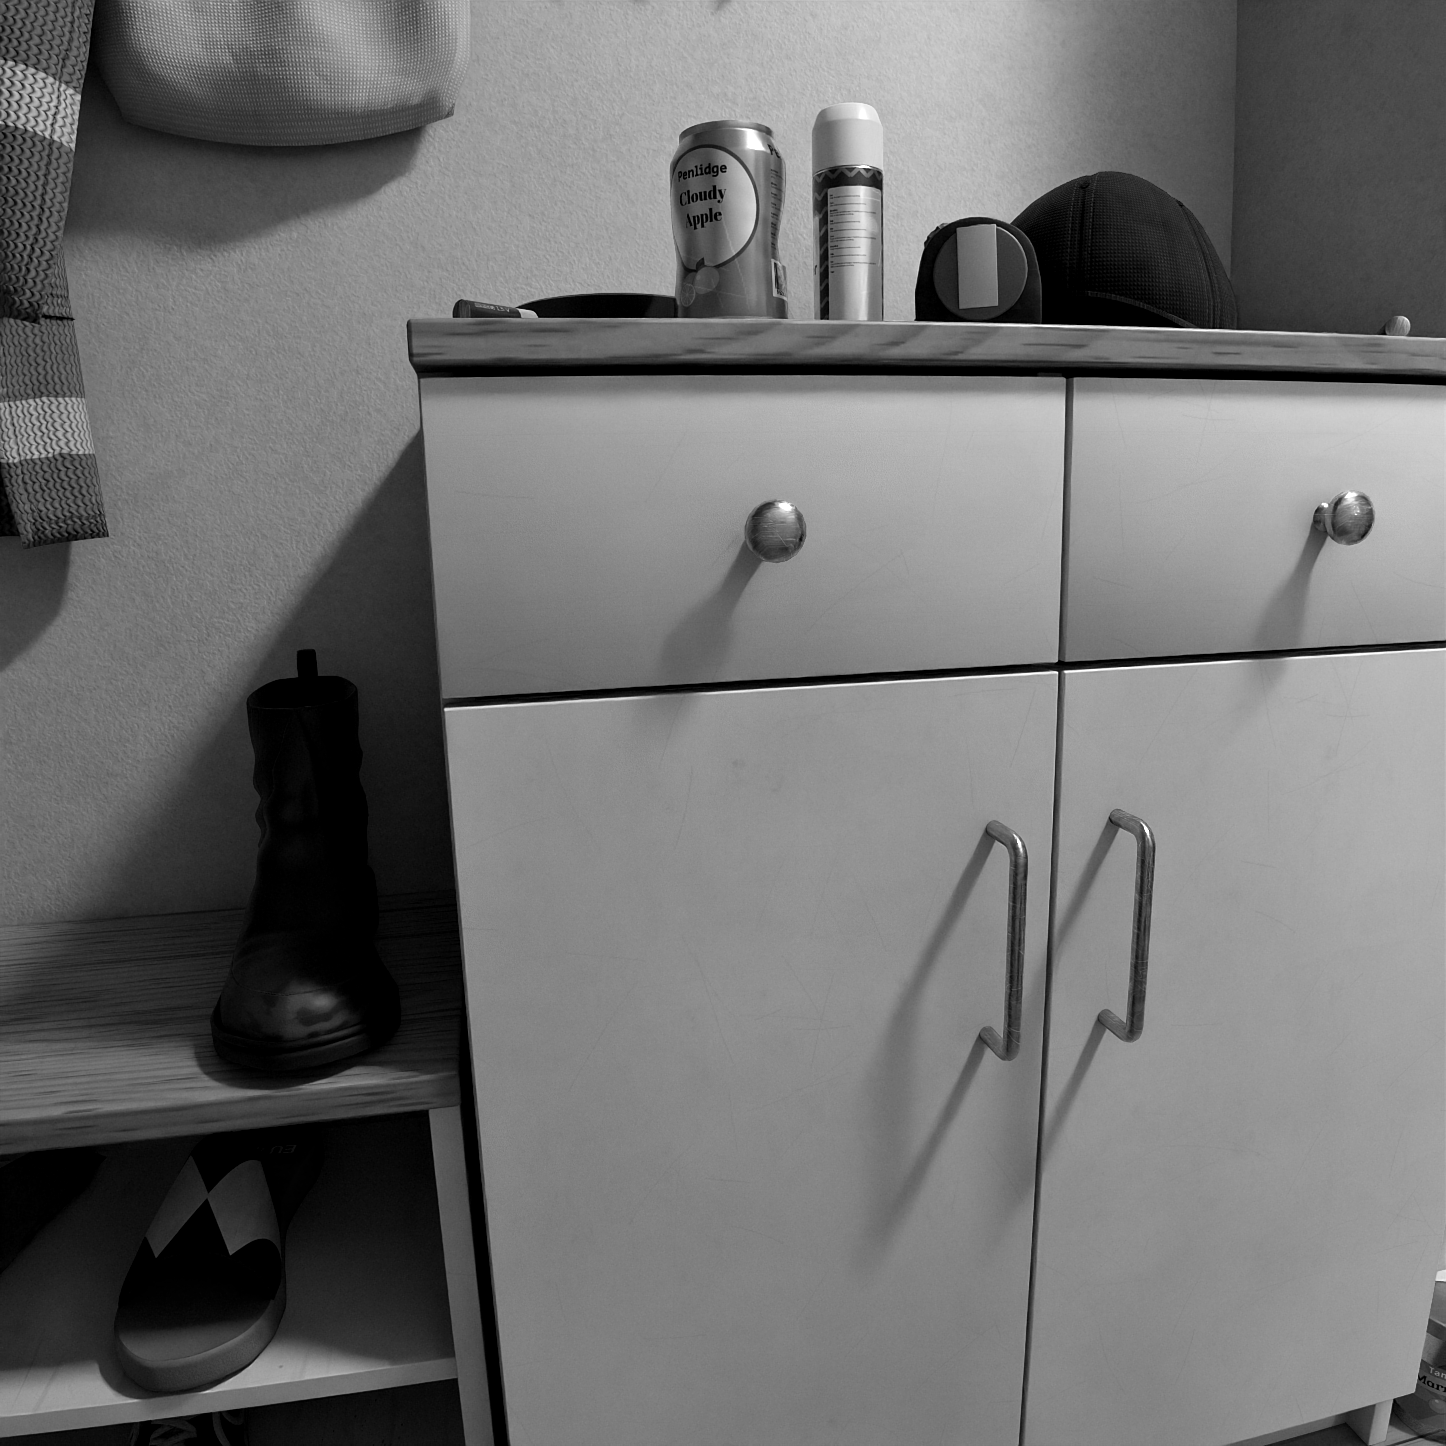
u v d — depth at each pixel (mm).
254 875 861
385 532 832
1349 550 627
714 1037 601
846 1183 638
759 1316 644
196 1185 695
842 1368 664
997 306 598
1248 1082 686
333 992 586
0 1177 790
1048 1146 663
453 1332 626
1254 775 642
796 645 568
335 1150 861
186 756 833
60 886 831
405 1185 814
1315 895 669
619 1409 636
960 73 854
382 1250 739
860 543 565
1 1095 563
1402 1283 755
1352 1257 738
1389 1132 722
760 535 526
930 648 584
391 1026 612
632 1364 632
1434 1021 711
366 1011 598
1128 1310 703
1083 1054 655
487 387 512
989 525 577
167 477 792
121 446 782
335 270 789
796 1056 614
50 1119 545
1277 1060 688
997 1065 643
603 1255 614
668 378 529
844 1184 637
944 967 623
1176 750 628
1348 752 654
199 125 723
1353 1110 711
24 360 694
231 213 767
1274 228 874
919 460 563
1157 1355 717
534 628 539
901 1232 653
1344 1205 726
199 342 779
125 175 748
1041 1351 695
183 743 830
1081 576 594
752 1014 603
